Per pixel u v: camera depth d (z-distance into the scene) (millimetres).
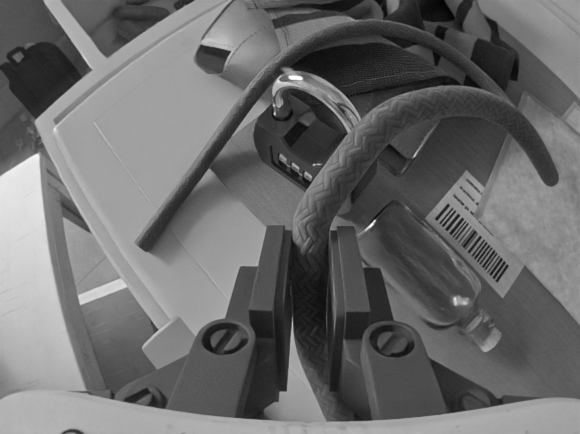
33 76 1004
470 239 230
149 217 238
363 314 76
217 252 231
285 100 180
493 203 229
